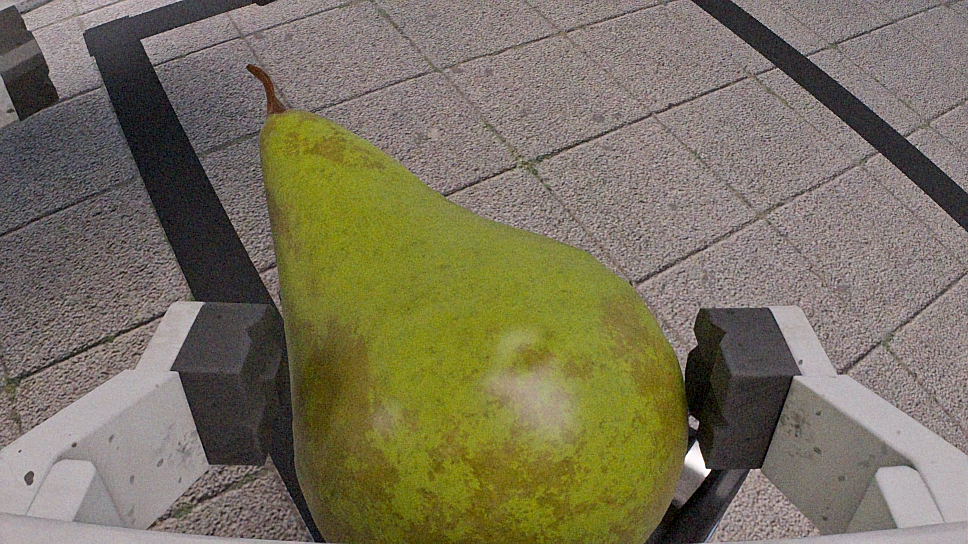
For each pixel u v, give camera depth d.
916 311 0.340
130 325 0.303
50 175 0.353
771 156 0.400
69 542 0.058
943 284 0.352
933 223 0.380
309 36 0.436
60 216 0.337
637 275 0.341
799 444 0.091
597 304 0.098
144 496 0.089
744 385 0.091
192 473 0.097
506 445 0.086
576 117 0.406
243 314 0.100
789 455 0.093
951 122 0.441
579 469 0.087
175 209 0.345
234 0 0.457
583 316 0.096
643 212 0.366
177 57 0.418
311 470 0.101
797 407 0.090
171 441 0.092
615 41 0.455
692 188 0.379
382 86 0.411
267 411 0.102
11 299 0.306
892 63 0.476
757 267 0.349
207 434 0.096
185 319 0.099
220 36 0.432
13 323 0.298
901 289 0.348
